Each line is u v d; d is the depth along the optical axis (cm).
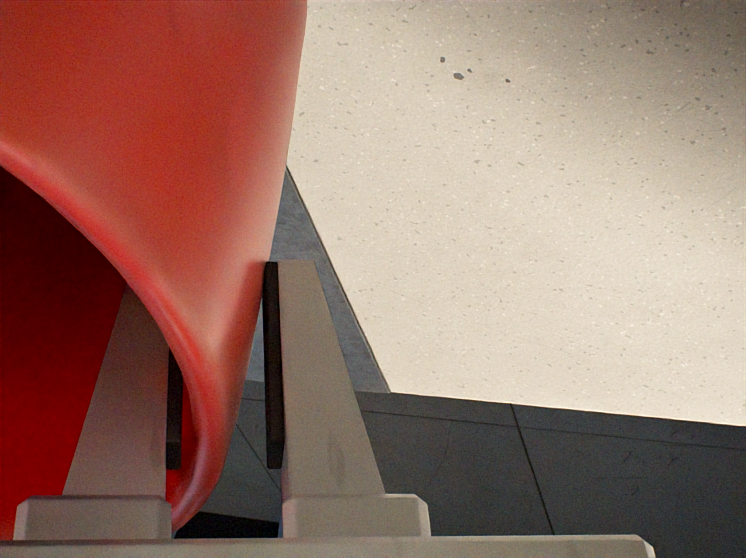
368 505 15.4
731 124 32.0
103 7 15.6
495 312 41.8
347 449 16.1
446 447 256.8
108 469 15.5
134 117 14.9
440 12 31.6
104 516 14.8
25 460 20.9
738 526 250.1
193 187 15.5
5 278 23.2
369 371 47.3
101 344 22.1
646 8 29.8
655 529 261.0
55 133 13.8
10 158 13.4
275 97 18.9
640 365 42.0
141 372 16.6
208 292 15.3
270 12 19.4
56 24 14.8
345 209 39.5
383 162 37.1
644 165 34.1
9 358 22.2
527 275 39.6
